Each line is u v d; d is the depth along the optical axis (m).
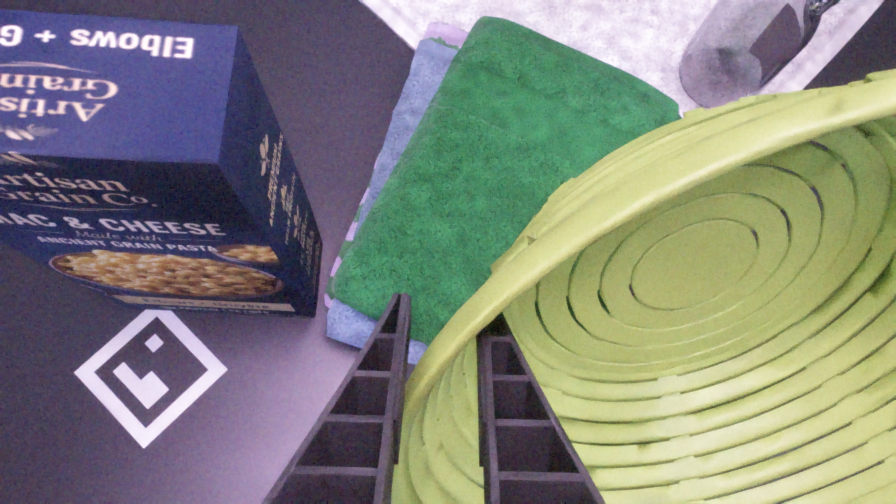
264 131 0.232
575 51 0.389
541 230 0.179
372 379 0.164
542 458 0.156
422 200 0.358
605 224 0.142
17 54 0.187
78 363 0.366
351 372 0.164
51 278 0.378
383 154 0.382
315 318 0.382
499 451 0.155
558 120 0.374
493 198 0.362
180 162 0.183
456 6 0.444
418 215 0.356
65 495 0.347
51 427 0.356
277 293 0.321
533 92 0.378
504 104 0.376
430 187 0.361
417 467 0.223
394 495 0.212
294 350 0.376
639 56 0.442
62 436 0.355
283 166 0.265
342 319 0.352
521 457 0.156
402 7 0.441
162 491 0.351
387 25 0.438
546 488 0.139
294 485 0.139
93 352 0.368
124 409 0.361
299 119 0.417
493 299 0.155
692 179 0.137
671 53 0.445
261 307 0.356
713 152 0.138
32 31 0.189
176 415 0.362
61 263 0.283
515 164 0.368
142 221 0.226
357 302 0.340
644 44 0.445
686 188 0.138
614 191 0.146
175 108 0.186
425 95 0.393
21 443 0.353
